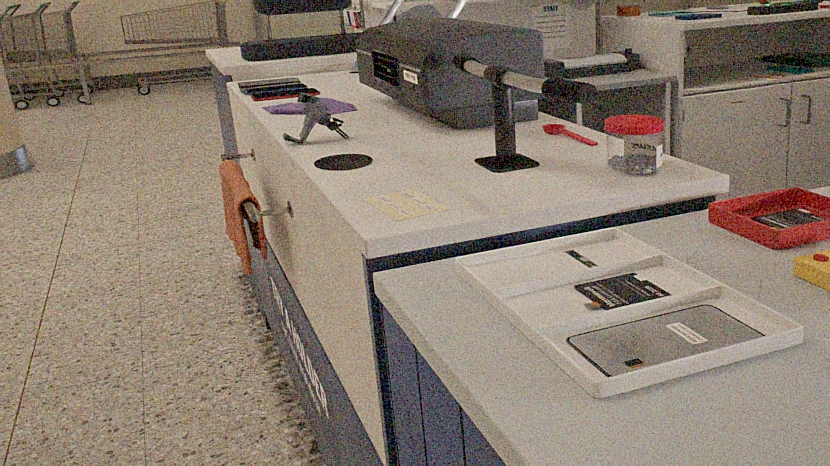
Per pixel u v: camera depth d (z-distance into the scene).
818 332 0.603
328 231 0.949
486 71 0.987
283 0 1.936
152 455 1.552
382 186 0.948
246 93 1.670
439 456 0.666
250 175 1.737
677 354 0.573
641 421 0.502
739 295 0.644
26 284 2.455
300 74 1.960
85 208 3.226
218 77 2.100
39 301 2.320
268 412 1.681
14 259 2.680
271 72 1.933
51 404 1.757
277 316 1.688
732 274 0.717
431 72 1.170
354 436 1.017
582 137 1.116
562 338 0.608
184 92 6.169
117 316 2.191
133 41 6.194
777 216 0.843
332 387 1.121
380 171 1.016
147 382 1.830
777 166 2.619
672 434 0.487
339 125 1.198
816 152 2.666
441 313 0.668
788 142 2.612
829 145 2.680
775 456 0.461
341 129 1.284
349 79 1.827
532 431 0.497
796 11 2.509
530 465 0.465
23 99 6.245
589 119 2.808
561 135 1.162
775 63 2.890
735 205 0.861
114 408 1.727
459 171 0.996
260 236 1.289
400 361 0.736
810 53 2.902
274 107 1.510
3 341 2.075
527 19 2.619
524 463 0.470
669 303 0.648
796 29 3.023
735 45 2.957
